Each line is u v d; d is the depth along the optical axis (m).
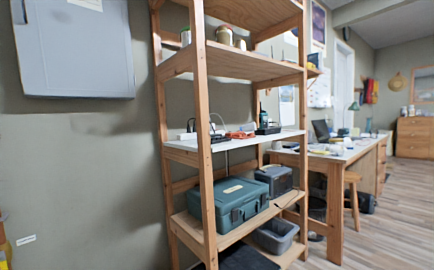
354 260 1.280
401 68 3.959
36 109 0.693
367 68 3.907
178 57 0.751
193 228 0.880
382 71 4.192
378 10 2.162
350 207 1.921
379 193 2.027
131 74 0.821
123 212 0.907
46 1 0.634
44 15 0.633
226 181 1.117
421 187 2.394
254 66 0.983
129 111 0.907
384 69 4.163
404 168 3.173
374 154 1.910
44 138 0.710
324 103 2.444
